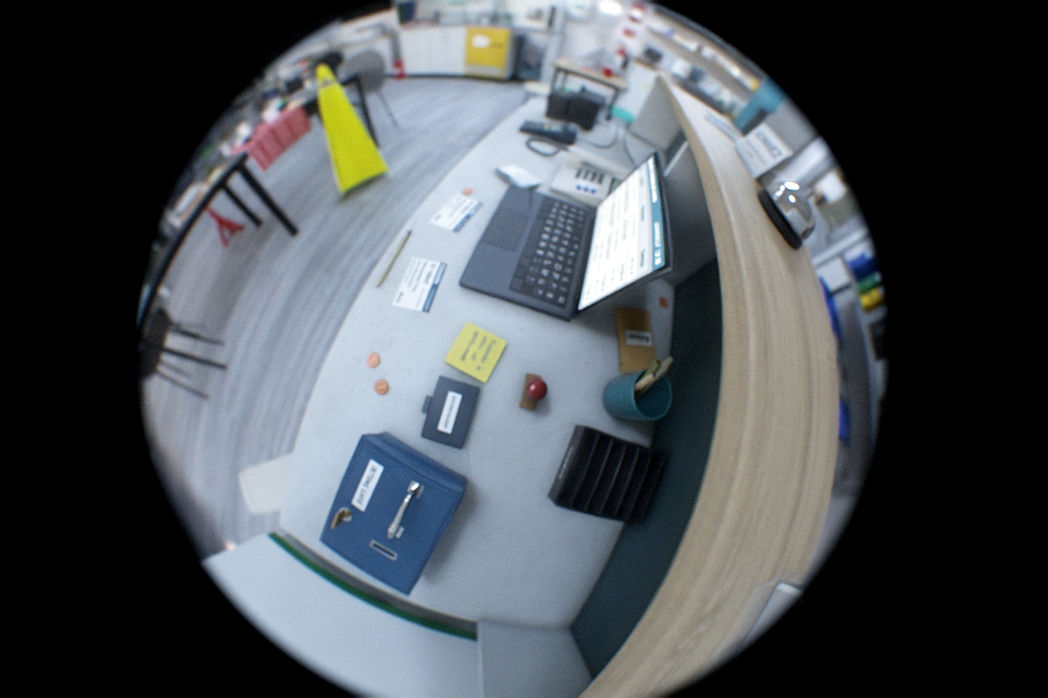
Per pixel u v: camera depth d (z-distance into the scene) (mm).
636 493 309
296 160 1406
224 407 857
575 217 470
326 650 102
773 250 128
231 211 1194
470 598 284
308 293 1112
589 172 501
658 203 259
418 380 370
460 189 479
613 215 379
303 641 93
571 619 283
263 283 1085
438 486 266
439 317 399
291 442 910
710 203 153
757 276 110
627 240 311
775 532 68
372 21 1084
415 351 381
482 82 2052
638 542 287
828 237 642
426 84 1962
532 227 448
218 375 891
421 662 156
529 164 528
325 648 104
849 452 388
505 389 383
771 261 121
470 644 226
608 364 413
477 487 340
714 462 94
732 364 106
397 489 258
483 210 467
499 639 226
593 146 599
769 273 115
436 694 103
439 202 463
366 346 372
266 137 568
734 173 159
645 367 412
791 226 128
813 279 142
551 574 310
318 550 266
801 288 126
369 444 267
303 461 307
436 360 381
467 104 1792
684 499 252
